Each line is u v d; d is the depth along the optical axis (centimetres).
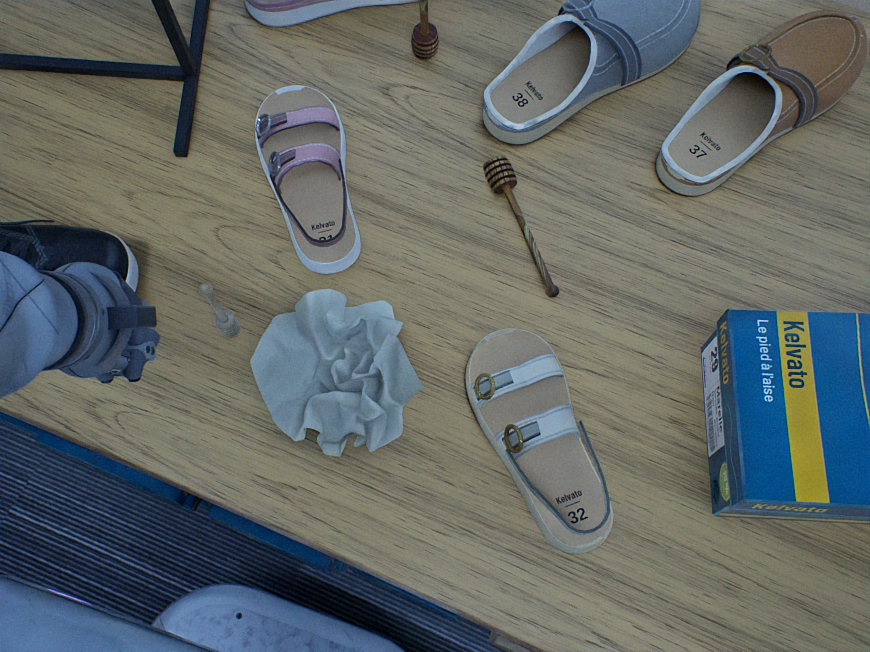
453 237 96.6
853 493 77.0
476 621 85.6
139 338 66.8
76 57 103.7
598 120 101.4
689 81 103.0
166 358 91.9
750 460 77.8
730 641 83.2
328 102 99.4
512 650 134.1
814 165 99.5
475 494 87.4
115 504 166.7
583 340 92.7
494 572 85.0
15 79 102.6
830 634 83.5
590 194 98.3
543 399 88.9
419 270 95.3
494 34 105.1
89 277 59.7
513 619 83.7
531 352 90.3
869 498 76.9
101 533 165.0
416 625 159.8
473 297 94.3
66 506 166.6
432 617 160.3
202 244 96.2
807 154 99.9
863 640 83.4
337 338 92.5
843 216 97.5
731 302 94.2
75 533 165.1
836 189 98.5
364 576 152.3
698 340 92.8
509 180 95.9
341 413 85.6
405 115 101.6
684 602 84.3
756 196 98.3
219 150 99.9
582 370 91.7
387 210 97.6
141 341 66.9
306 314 90.5
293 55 104.1
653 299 94.3
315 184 96.5
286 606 137.8
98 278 60.1
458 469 88.2
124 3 106.1
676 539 86.1
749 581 85.0
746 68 93.5
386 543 85.9
